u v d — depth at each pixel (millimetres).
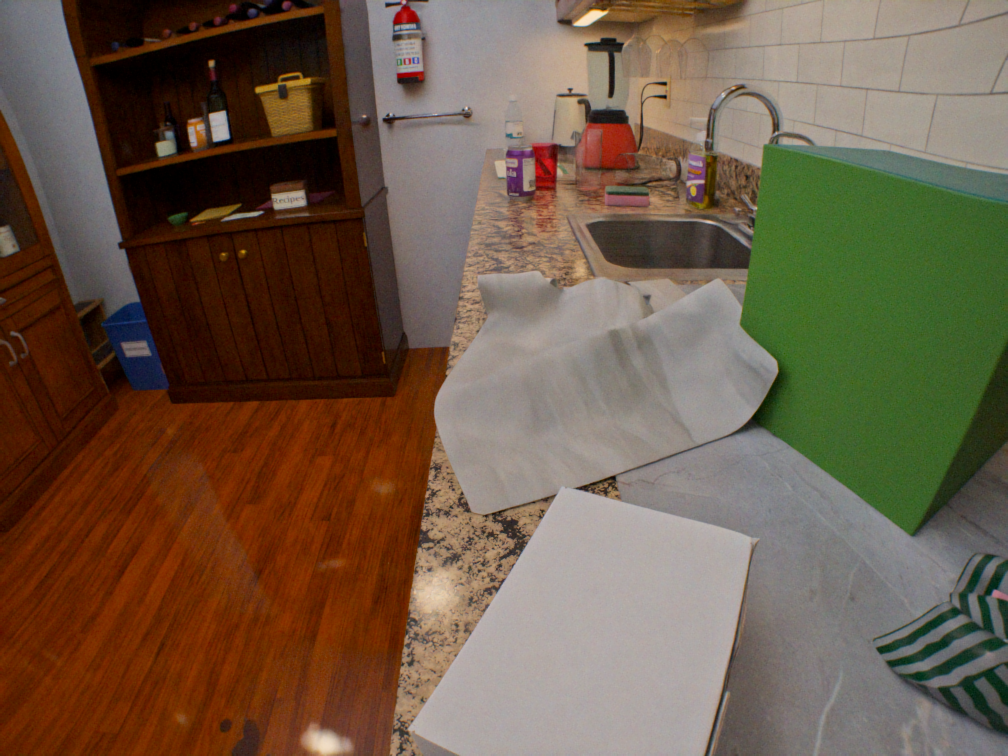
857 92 653
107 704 990
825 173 297
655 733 167
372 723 1019
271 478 1750
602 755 162
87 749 901
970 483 327
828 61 708
